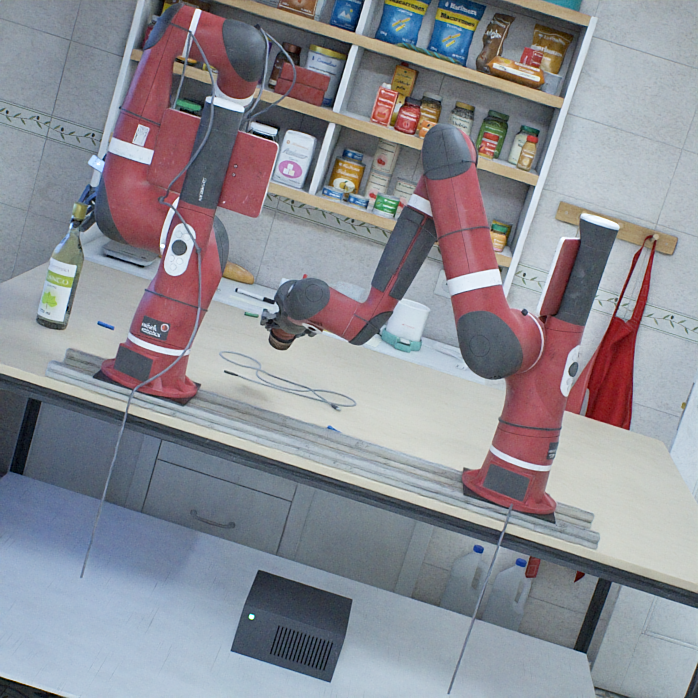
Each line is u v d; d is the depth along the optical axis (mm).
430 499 2969
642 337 4711
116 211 3033
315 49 4469
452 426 3630
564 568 4884
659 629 4660
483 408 3934
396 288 3013
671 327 4697
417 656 3930
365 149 4664
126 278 4166
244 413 3122
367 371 3943
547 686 4001
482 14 4486
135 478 4500
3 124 4741
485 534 2992
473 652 4076
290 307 3027
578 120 4593
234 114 2909
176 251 2948
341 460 2983
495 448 3005
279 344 3321
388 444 3281
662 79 4548
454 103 4613
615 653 4672
